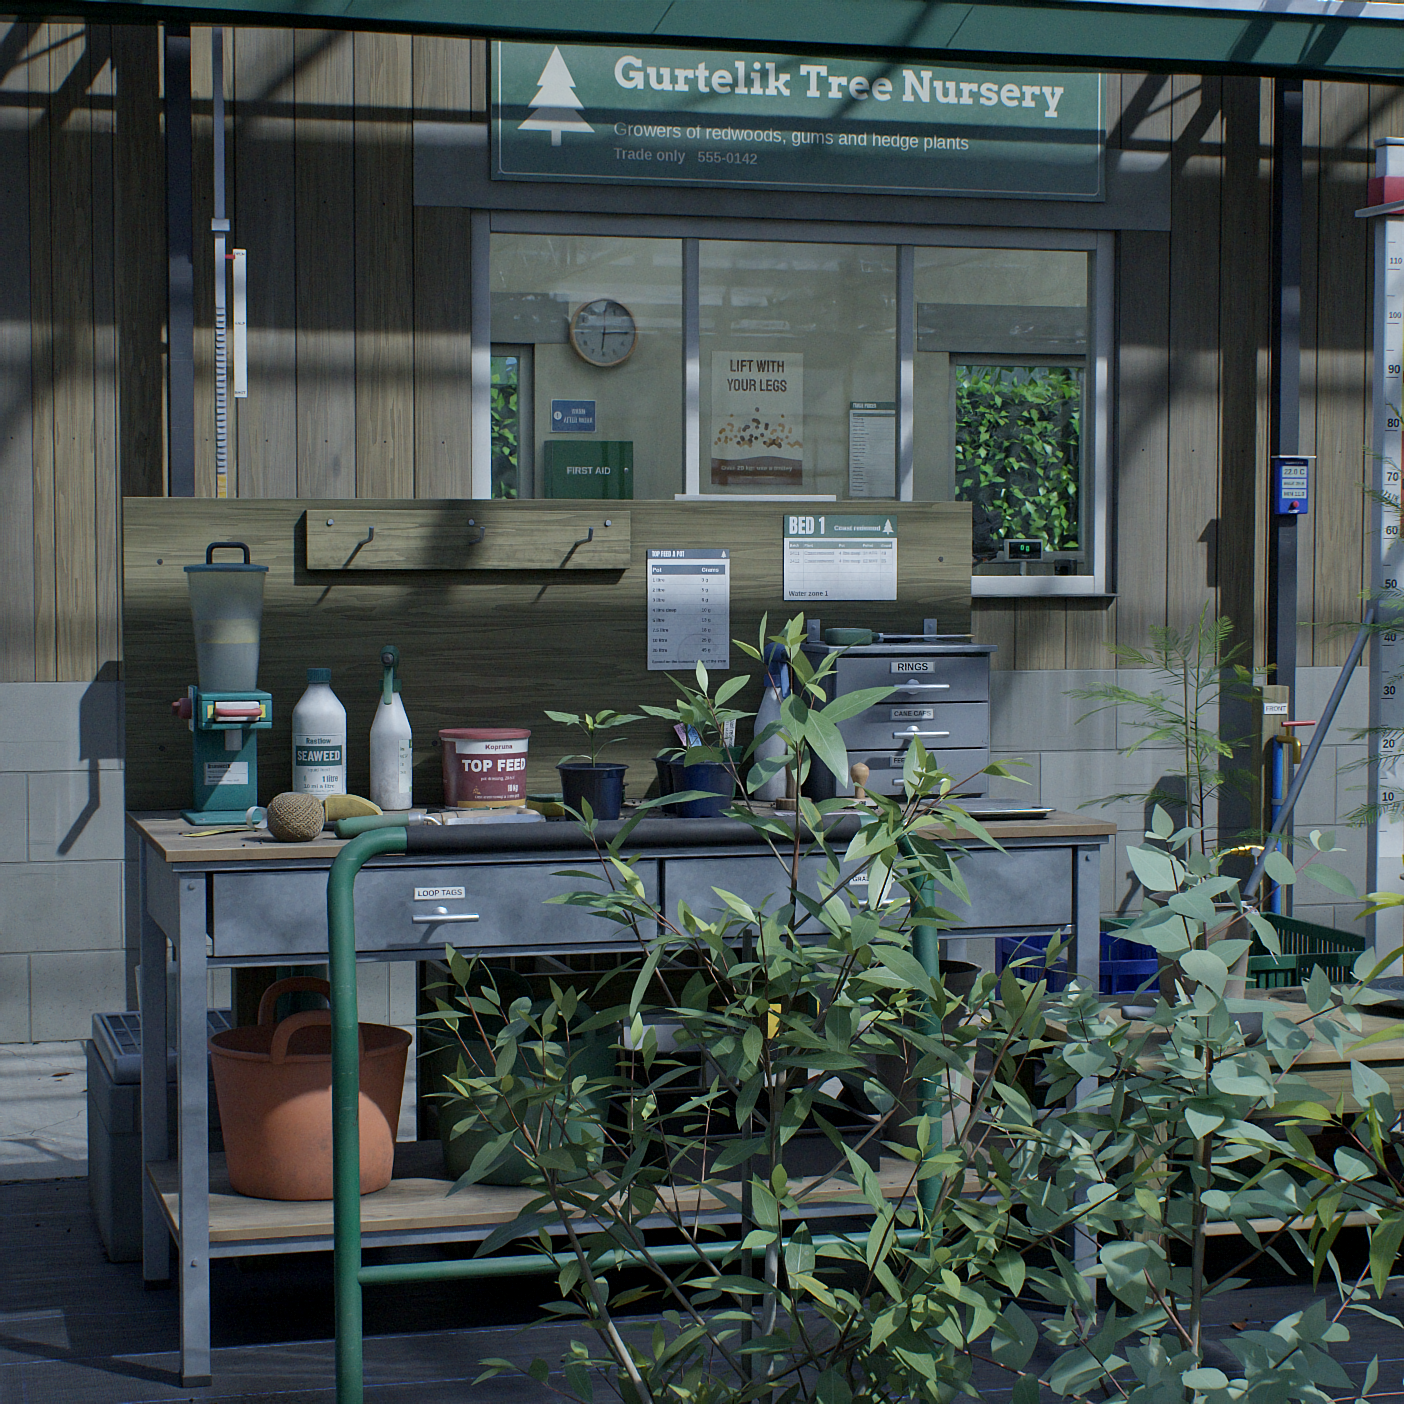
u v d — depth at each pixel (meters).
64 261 7.185
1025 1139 2.086
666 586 5.087
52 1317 4.690
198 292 7.281
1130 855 2.134
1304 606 8.185
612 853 2.199
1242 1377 4.369
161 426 7.274
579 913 4.435
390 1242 4.451
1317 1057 4.767
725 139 7.625
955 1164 2.041
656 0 7.005
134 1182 5.048
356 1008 3.006
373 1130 4.586
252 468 7.342
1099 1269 2.174
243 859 4.270
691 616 5.102
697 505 5.097
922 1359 1.983
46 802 7.245
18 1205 5.491
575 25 6.956
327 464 7.395
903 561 5.210
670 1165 2.321
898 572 5.209
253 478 7.344
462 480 7.494
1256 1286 4.902
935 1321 2.153
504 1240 2.148
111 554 7.256
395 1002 7.521
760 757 5.042
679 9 7.023
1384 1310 4.752
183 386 7.153
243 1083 4.544
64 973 7.281
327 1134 4.539
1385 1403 4.238
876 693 2.079
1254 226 8.077
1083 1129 2.334
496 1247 2.148
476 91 7.448
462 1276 3.038
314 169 7.344
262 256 7.320
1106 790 8.047
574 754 5.060
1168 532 8.057
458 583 4.986
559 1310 2.280
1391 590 5.475
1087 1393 4.285
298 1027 4.482
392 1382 4.338
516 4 6.912
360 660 4.946
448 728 4.995
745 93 7.633
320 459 7.389
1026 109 7.855
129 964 7.325
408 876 4.358
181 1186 4.292
